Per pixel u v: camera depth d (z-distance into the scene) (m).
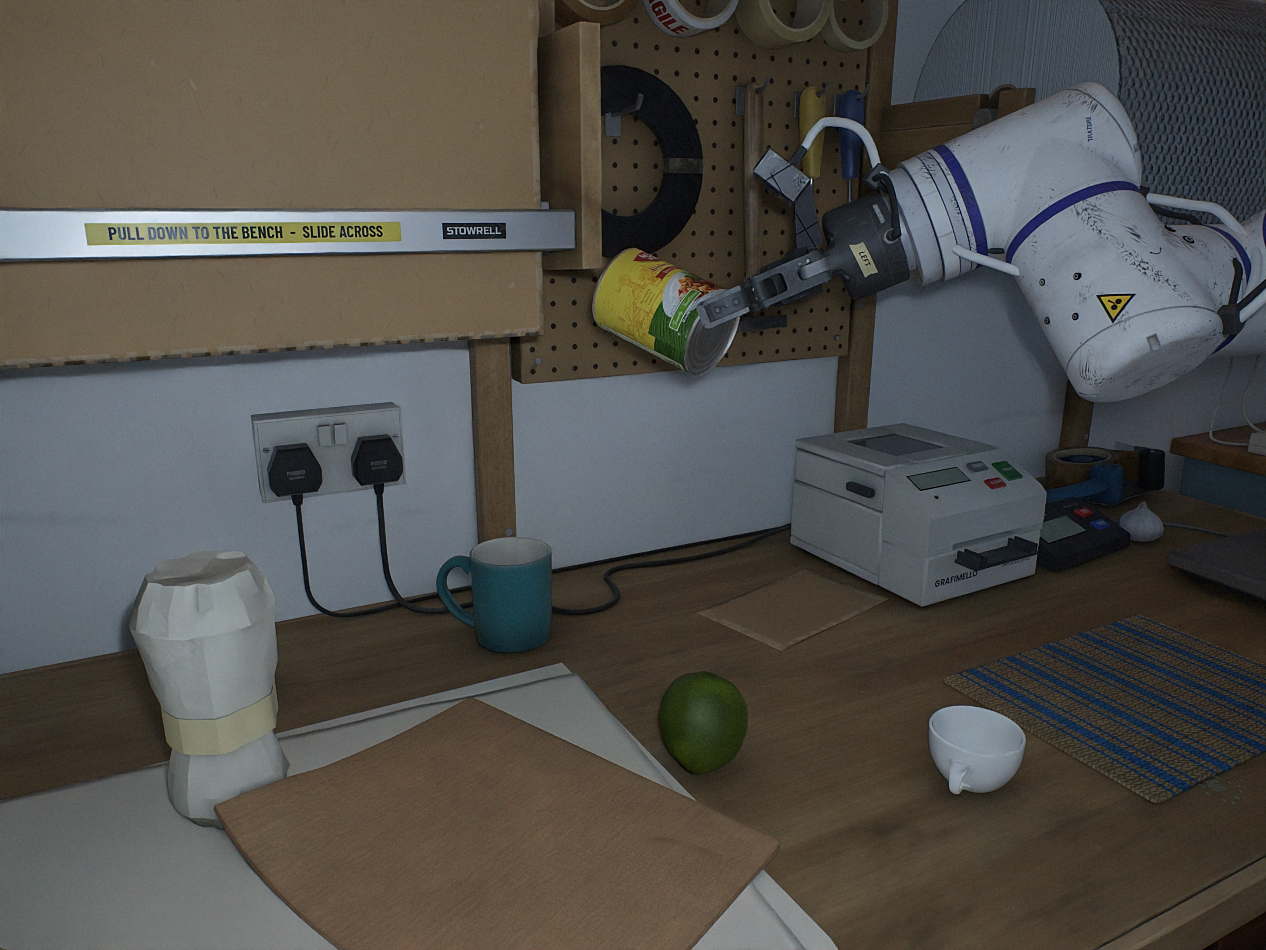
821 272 0.680
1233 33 1.014
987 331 1.403
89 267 0.619
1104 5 0.920
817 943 0.489
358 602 1.038
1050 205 0.647
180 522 0.929
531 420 1.083
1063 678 0.858
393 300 0.719
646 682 0.854
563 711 0.711
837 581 1.086
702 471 1.217
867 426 1.335
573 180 0.728
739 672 0.873
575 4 0.892
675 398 1.170
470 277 0.743
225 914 0.507
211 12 0.617
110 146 0.609
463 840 0.559
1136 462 1.414
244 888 0.526
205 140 0.633
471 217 0.692
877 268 0.707
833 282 1.200
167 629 0.524
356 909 0.505
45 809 0.593
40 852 0.554
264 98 0.644
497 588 0.884
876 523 1.048
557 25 0.951
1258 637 0.948
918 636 0.948
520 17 0.713
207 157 0.636
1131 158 0.654
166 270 0.641
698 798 0.687
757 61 1.070
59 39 0.582
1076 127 0.656
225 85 0.631
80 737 0.763
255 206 0.658
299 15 0.642
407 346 0.993
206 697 0.540
